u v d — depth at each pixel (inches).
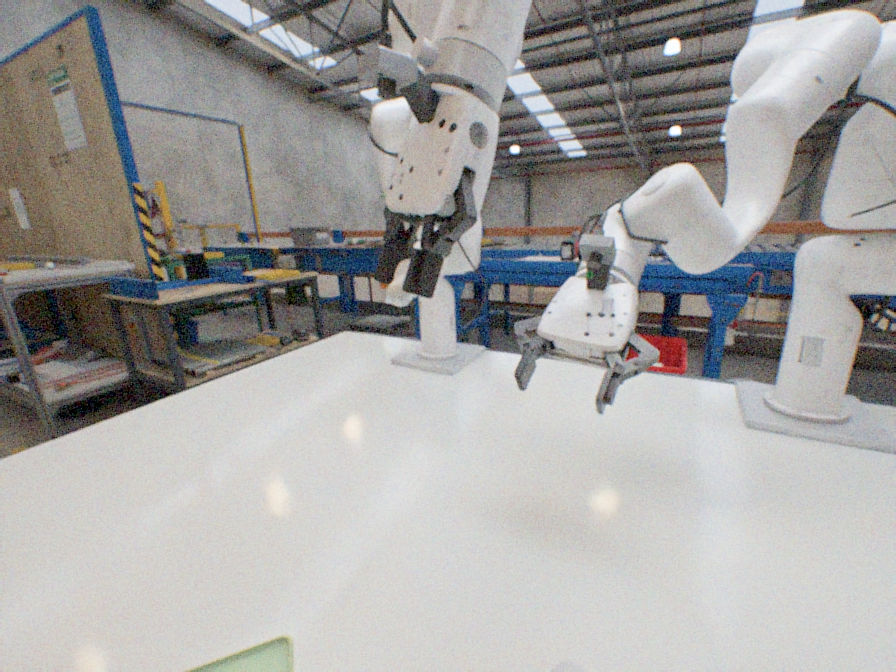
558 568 17.98
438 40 13.37
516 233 145.53
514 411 32.31
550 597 16.65
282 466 26.23
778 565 17.72
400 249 15.77
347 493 23.41
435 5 15.23
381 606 16.54
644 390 35.14
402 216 15.39
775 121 18.15
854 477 23.14
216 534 20.70
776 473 23.74
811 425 27.39
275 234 208.54
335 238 185.23
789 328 28.84
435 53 13.15
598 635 15.09
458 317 109.09
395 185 15.14
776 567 17.62
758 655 14.22
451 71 13.01
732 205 20.79
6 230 136.98
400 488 23.67
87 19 81.81
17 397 87.86
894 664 13.79
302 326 173.20
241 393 37.67
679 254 19.80
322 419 32.19
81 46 85.51
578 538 19.58
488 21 12.88
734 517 20.53
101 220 101.84
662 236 19.54
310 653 14.85
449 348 43.08
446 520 21.06
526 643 14.91
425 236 13.62
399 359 43.04
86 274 86.70
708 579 17.18
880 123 21.84
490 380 38.47
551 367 41.10
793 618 15.44
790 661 14.00
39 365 104.68
